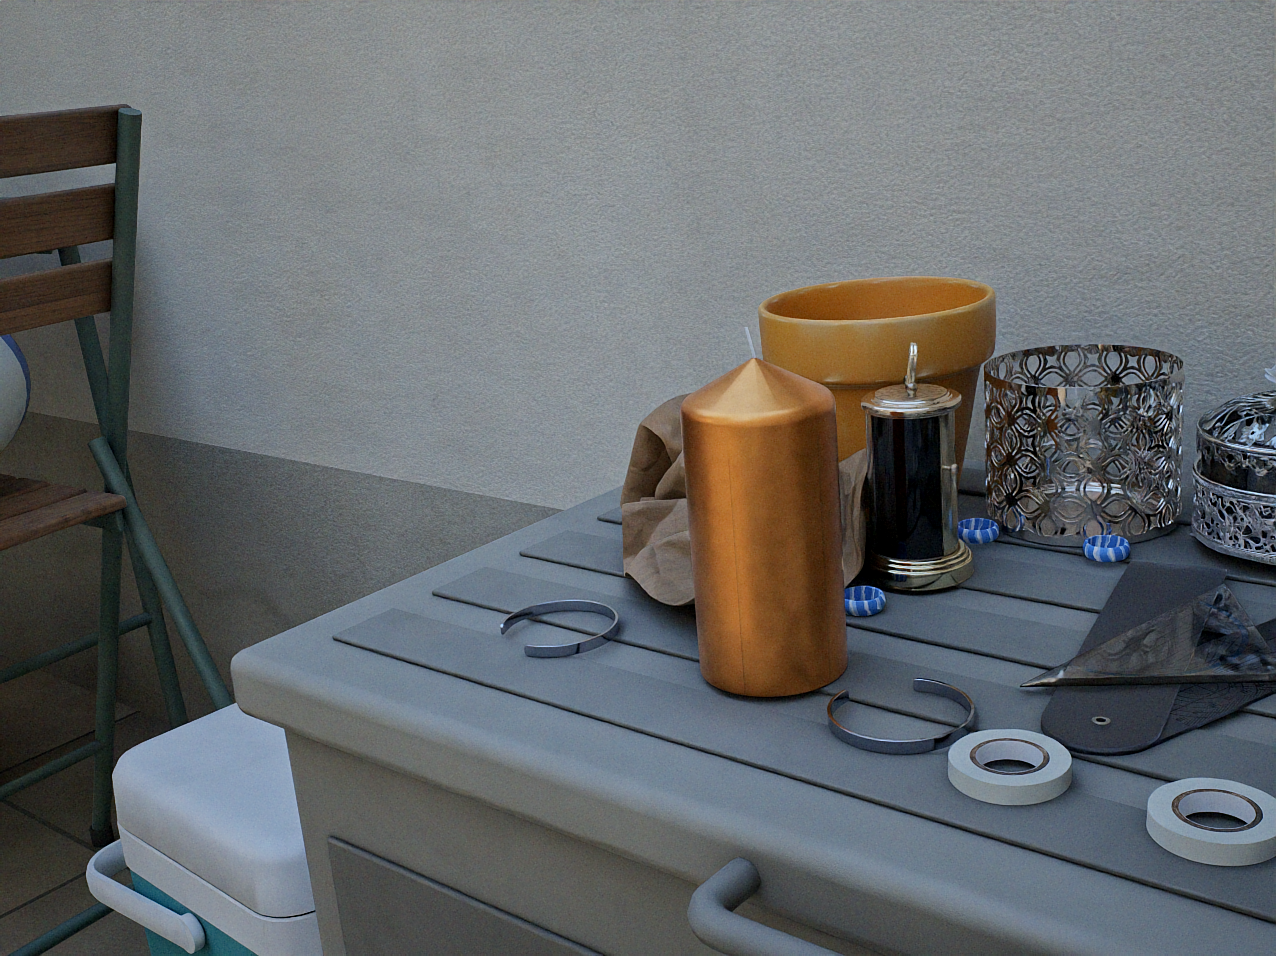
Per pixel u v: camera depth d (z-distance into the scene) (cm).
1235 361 91.4
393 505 151.0
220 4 146.5
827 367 82.3
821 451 62.8
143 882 110.5
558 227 125.3
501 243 130.2
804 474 62.5
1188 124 89.2
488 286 132.9
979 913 49.2
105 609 150.1
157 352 172.2
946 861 51.8
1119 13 90.0
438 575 85.2
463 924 70.7
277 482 163.6
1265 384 90.6
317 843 78.3
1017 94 95.7
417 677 71.3
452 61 127.9
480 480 141.1
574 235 124.3
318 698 71.7
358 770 73.7
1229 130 87.8
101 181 169.7
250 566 172.1
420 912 72.9
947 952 50.3
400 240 138.9
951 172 100.3
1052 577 76.0
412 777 70.7
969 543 82.8
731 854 55.9
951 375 82.6
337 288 147.0
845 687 65.5
